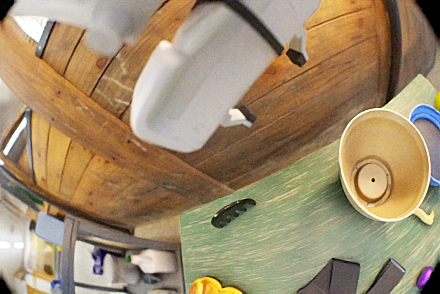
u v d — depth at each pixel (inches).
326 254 6.73
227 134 23.22
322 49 13.55
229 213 11.08
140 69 13.85
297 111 21.23
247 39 3.34
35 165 20.42
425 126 3.52
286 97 19.17
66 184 28.04
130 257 22.49
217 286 9.10
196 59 3.43
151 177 27.84
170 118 4.34
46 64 8.56
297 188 10.53
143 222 53.32
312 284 5.84
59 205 33.80
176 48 3.24
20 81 6.88
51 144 17.76
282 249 8.83
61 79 10.86
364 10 7.21
